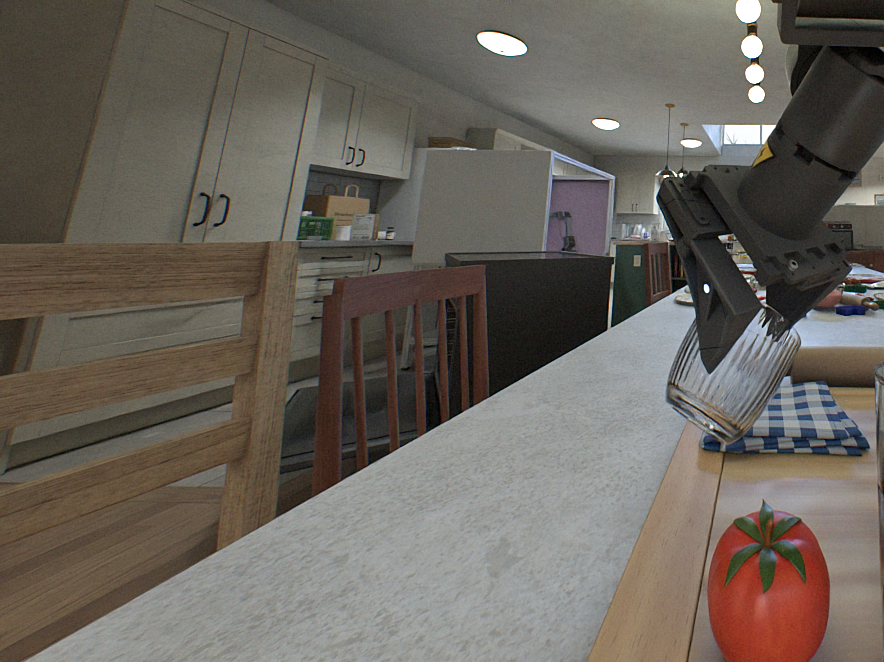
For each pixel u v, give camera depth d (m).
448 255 1.974
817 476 0.295
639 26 2.965
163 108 1.872
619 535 0.258
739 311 0.197
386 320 0.798
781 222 0.220
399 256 3.077
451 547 0.246
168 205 1.890
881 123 0.189
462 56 3.496
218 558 0.236
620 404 0.458
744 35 3.081
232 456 0.511
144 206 1.817
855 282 1.601
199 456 0.485
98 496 0.418
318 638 0.190
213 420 1.941
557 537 0.255
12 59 1.729
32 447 1.578
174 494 1.391
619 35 3.101
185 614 0.201
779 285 0.290
